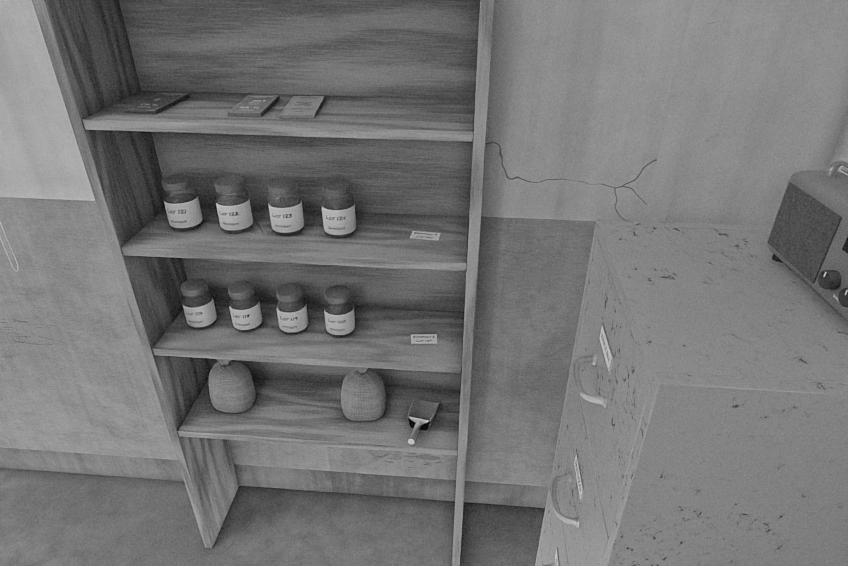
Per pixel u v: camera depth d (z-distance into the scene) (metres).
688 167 1.412
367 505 2.118
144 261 1.469
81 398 2.015
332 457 2.065
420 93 1.364
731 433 0.749
